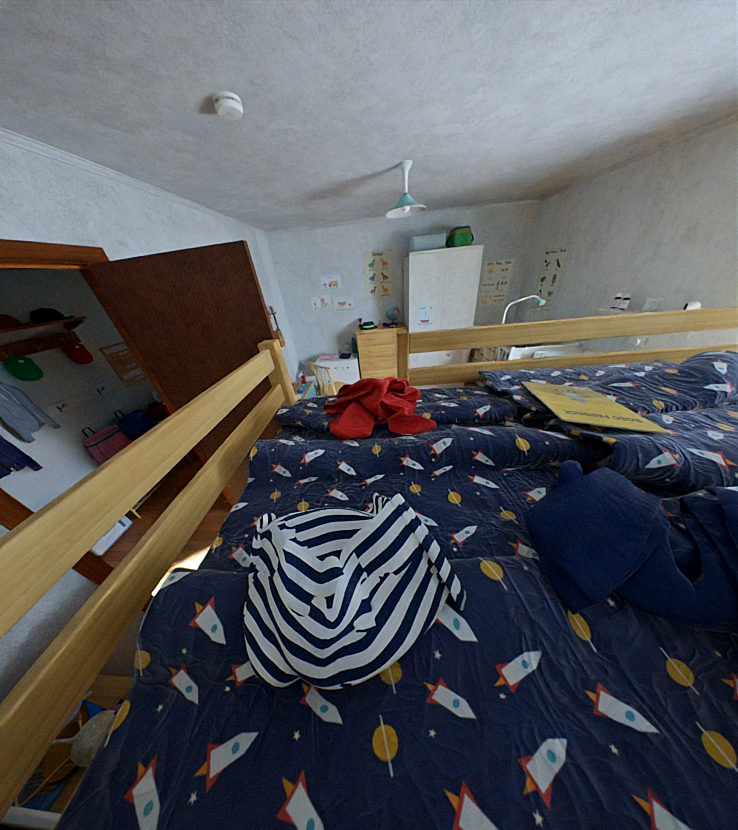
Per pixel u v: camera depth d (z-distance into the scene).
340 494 0.456
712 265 1.332
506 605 0.257
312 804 0.183
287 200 1.912
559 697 0.212
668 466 0.334
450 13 0.605
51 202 0.933
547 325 0.726
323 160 1.339
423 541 0.289
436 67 0.780
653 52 0.761
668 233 1.529
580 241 2.214
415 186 1.920
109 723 0.593
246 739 0.213
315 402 0.815
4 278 1.586
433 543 0.290
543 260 2.724
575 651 0.233
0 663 0.730
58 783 0.619
